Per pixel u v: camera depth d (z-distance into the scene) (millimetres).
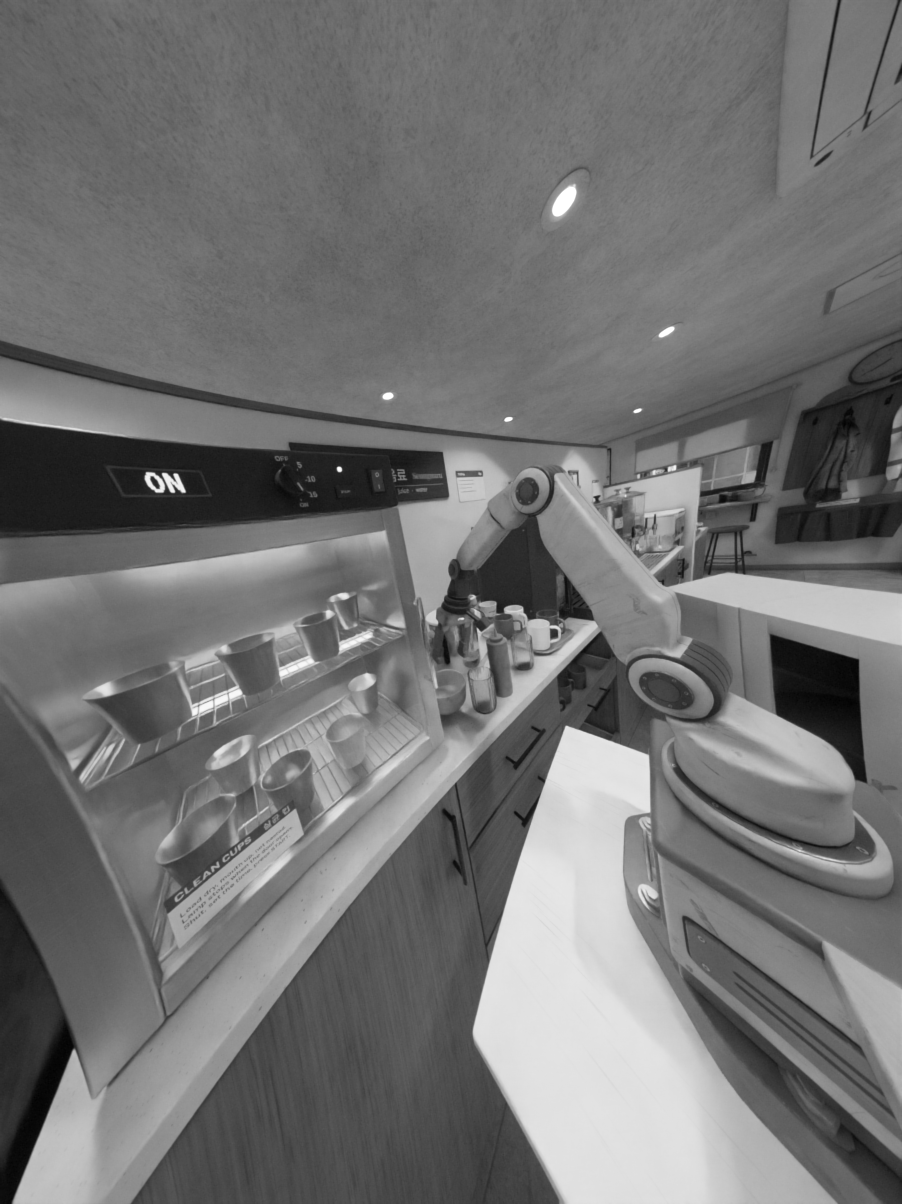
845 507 3215
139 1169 303
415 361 1387
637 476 4338
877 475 3134
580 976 374
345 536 409
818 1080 288
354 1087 466
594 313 1341
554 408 2434
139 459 276
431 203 796
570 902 425
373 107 651
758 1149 310
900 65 882
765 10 723
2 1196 321
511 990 372
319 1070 427
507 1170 730
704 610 1436
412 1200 558
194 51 592
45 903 275
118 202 751
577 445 2138
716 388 3028
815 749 280
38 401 595
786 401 3295
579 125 749
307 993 404
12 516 242
